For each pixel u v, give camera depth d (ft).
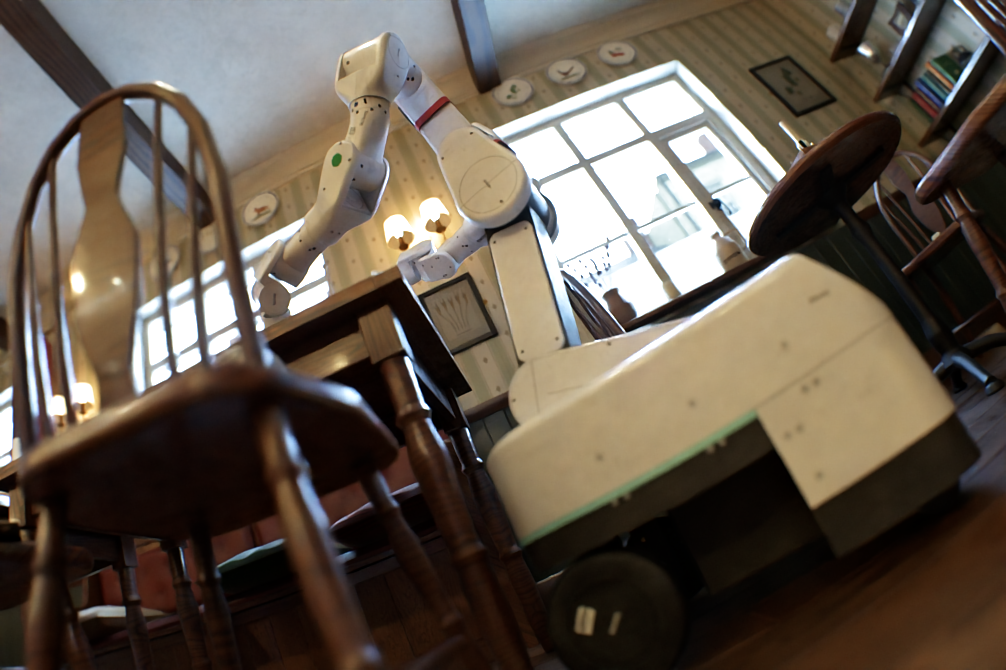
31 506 2.787
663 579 1.825
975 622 0.818
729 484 2.162
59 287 1.548
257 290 3.673
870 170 4.544
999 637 0.709
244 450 1.631
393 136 9.425
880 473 1.551
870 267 6.858
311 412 1.600
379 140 3.490
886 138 4.076
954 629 0.854
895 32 7.054
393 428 4.497
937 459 1.465
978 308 6.244
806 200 4.446
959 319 5.321
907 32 6.258
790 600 1.854
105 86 6.343
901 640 0.976
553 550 2.045
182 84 7.188
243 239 8.954
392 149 9.275
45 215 7.615
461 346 7.294
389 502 2.156
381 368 2.858
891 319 1.718
